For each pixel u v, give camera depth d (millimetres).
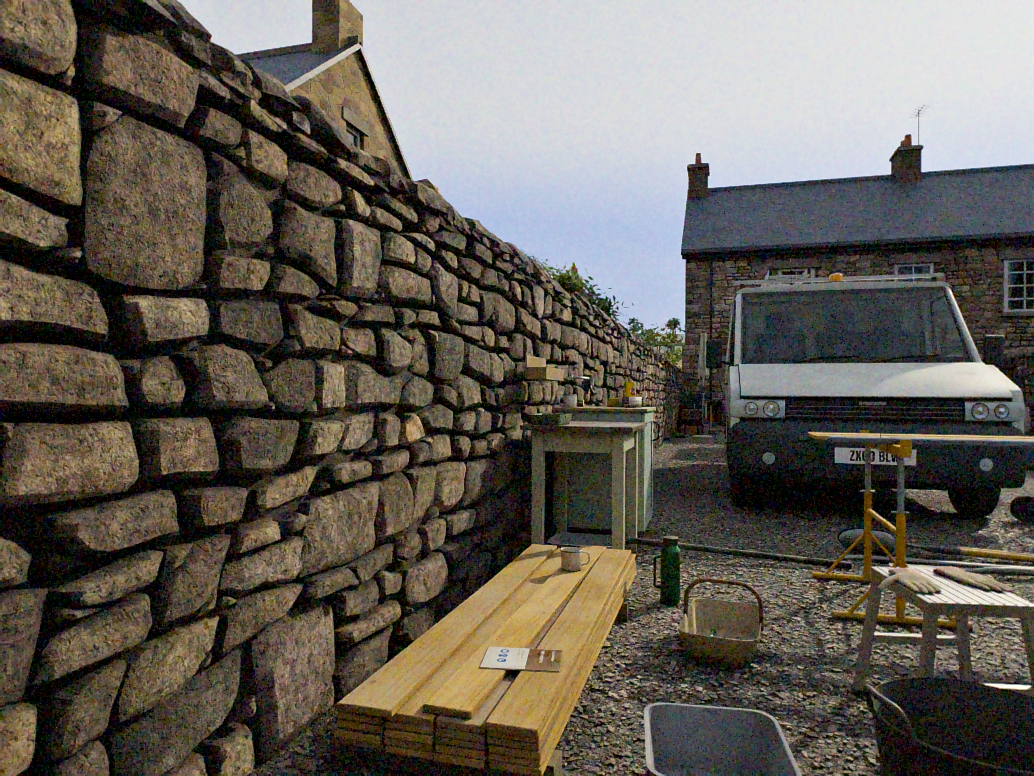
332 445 1952
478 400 3151
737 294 6548
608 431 3411
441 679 1787
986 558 3904
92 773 1230
